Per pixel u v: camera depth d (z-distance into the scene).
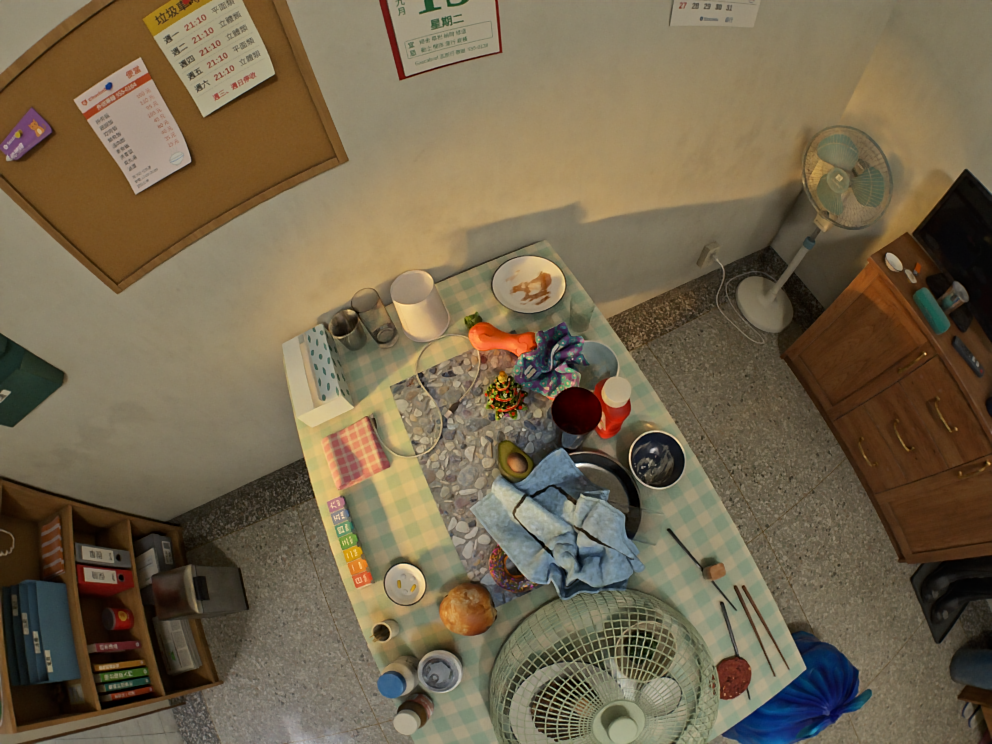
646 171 0.985
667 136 0.892
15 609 0.585
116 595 1.038
